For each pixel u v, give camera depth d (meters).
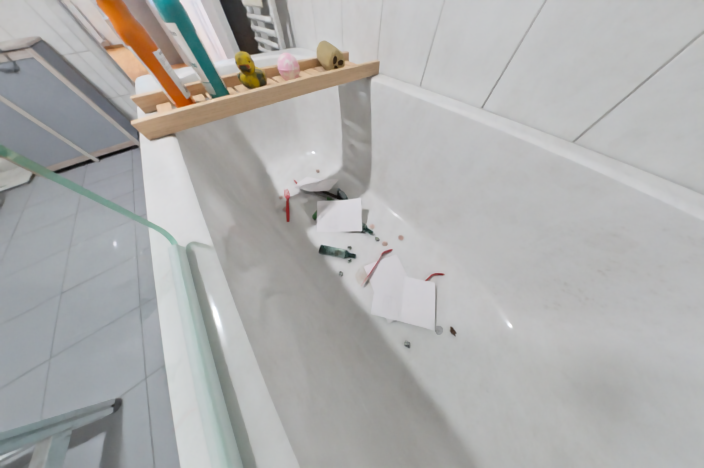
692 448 0.213
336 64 0.460
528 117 0.342
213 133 0.647
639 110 0.244
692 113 0.215
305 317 0.322
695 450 0.211
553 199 0.329
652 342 0.280
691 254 0.230
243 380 0.125
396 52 0.473
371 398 0.322
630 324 0.301
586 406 0.308
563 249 0.353
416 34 0.413
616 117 0.263
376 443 0.218
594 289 0.334
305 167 0.922
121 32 0.252
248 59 0.363
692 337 0.245
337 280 0.580
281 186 0.841
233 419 0.113
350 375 0.319
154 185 0.245
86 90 1.034
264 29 0.789
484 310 0.519
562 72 0.280
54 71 0.870
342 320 0.502
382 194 0.753
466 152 0.413
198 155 0.390
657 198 0.237
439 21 0.366
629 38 0.221
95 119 1.063
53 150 1.034
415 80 0.475
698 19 0.183
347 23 0.539
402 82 0.488
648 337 0.284
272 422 0.114
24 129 0.923
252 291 0.202
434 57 0.411
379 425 0.267
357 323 0.505
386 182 0.705
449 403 0.403
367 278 0.585
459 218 0.522
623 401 0.283
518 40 0.298
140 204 0.948
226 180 0.498
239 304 0.164
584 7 0.234
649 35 0.210
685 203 0.225
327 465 0.123
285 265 0.456
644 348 0.287
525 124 0.347
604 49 0.240
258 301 0.199
